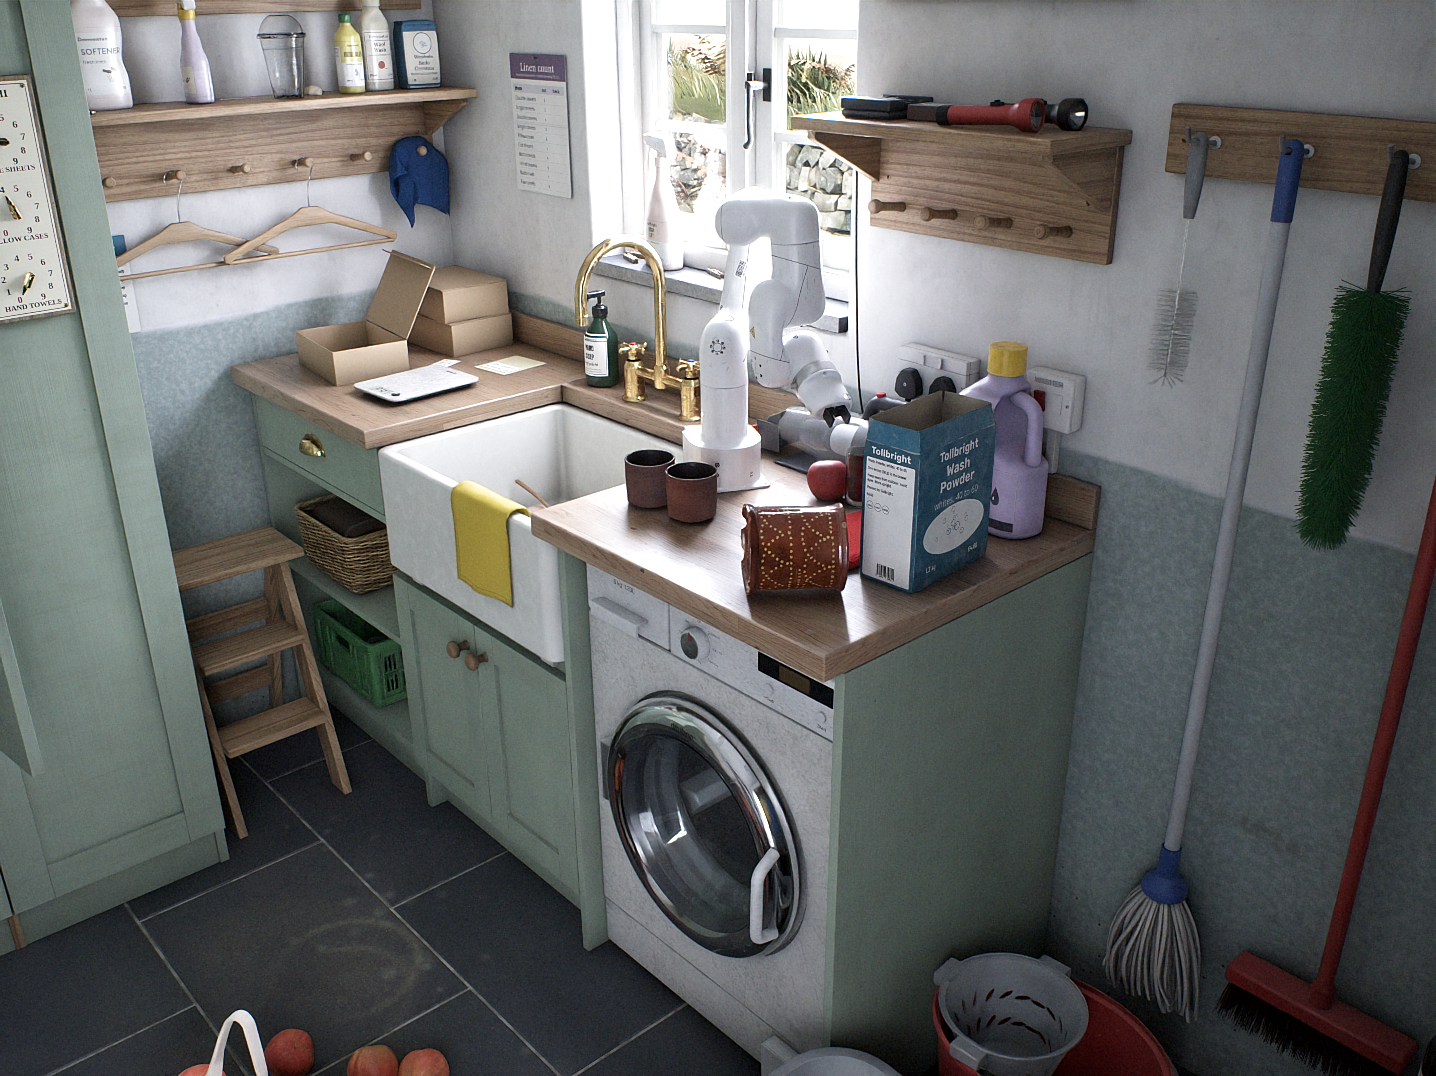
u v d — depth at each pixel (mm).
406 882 2624
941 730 1860
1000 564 1872
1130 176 1793
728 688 1923
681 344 2645
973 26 1916
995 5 1878
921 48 1998
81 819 2430
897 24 2019
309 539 3009
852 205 2197
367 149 2973
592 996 2323
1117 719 2069
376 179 3030
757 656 1841
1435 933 1754
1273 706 1850
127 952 2430
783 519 1732
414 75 2880
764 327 2006
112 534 2313
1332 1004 1834
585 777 2287
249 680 3105
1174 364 1736
